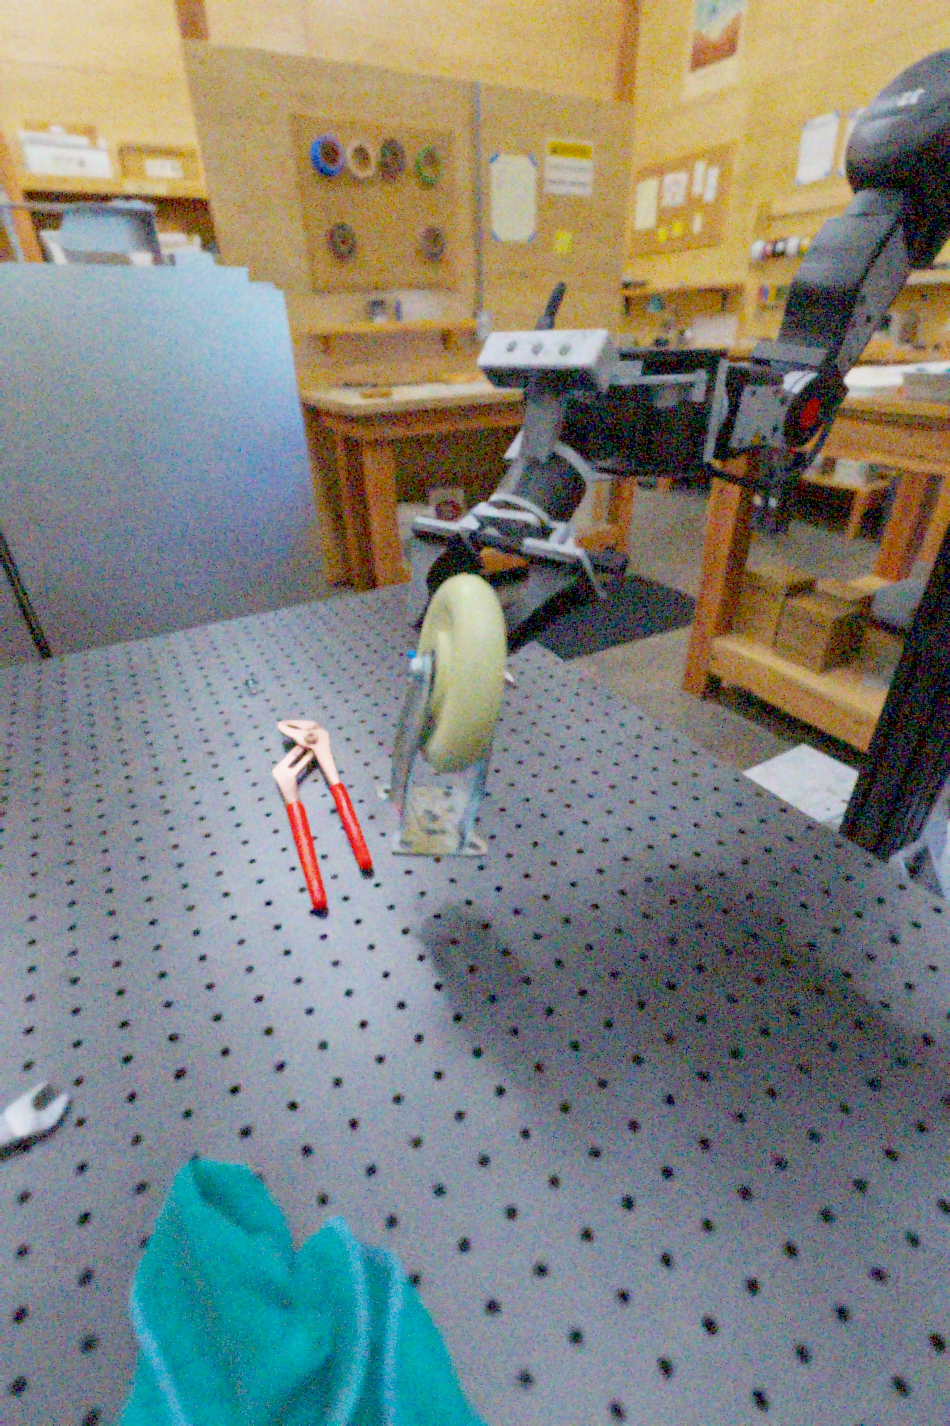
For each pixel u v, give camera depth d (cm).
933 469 127.4
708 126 418.7
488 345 42.5
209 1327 25.9
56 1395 25.4
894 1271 28.0
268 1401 23.3
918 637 60.9
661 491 453.2
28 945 44.5
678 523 384.9
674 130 440.5
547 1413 24.6
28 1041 38.2
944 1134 32.6
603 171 281.3
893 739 66.0
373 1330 26.1
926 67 49.0
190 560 141.6
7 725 69.3
